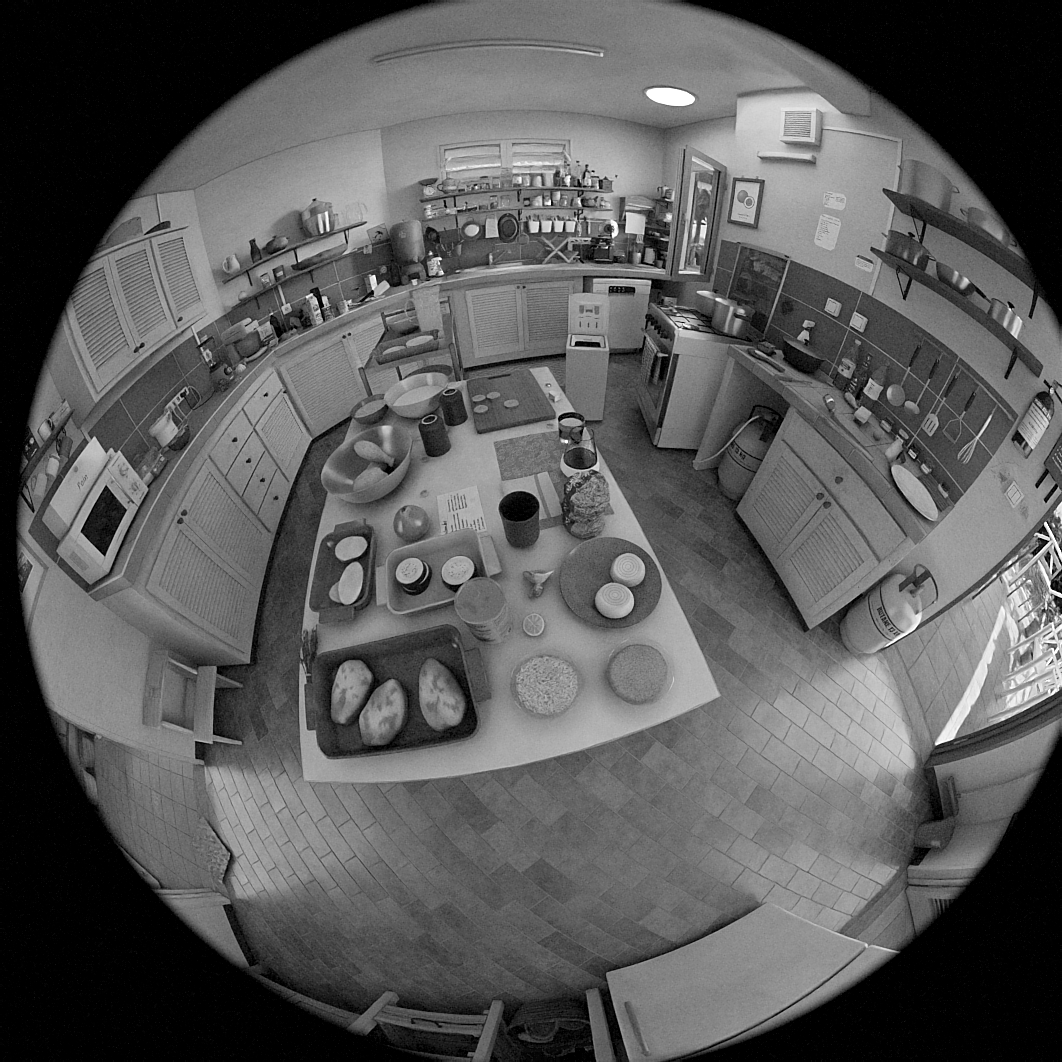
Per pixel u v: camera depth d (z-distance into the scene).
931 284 0.396
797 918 0.317
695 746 1.034
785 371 1.182
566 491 0.626
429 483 0.802
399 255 1.968
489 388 1.067
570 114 1.287
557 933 0.556
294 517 1.755
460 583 0.581
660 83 0.607
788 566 1.337
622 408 2.409
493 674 0.520
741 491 1.717
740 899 0.566
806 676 1.154
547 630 0.572
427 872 0.701
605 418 2.316
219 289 1.103
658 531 1.681
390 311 2.086
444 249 2.155
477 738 0.451
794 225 0.955
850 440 0.847
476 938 0.517
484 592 0.502
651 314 1.768
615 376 2.760
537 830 0.853
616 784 0.964
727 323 1.370
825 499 1.052
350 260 1.858
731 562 1.556
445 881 0.684
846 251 0.769
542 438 0.906
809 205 0.779
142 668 0.557
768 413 1.430
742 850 0.720
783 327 1.418
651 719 0.470
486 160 1.640
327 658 0.476
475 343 2.645
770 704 1.102
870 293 0.774
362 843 0.730
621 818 0.877
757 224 1.175
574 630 0.571
